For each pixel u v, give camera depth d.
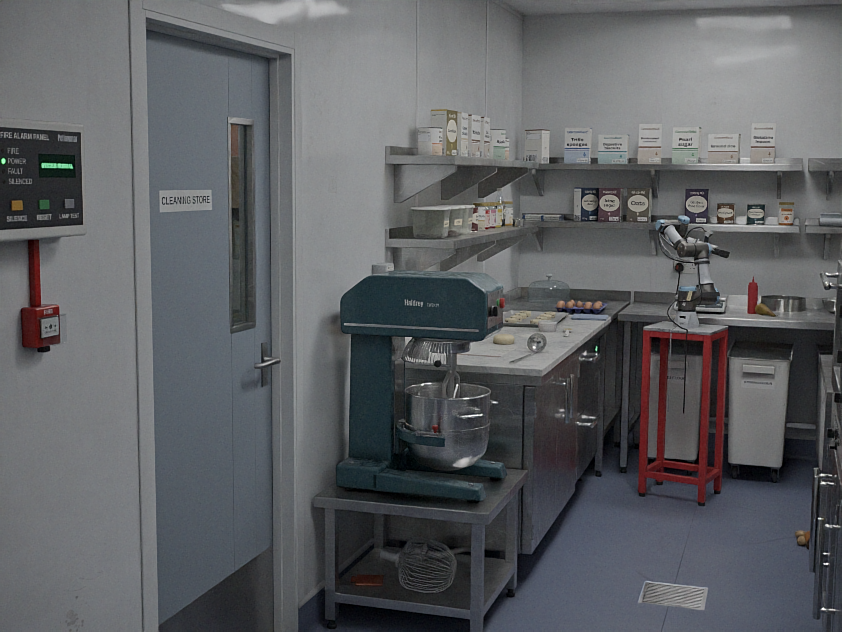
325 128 4.056
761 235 6.646
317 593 4.175
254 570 3.832
